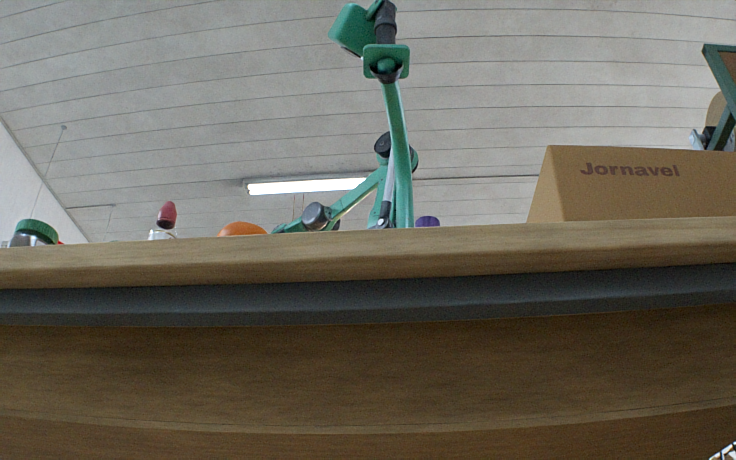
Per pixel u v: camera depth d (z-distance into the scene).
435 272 0.637
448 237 0.619
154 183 4.663
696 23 3.190
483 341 0.713
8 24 3.266
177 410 0.704
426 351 0.715
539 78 3.697
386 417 0.677
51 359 0.755
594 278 0.621
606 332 0.700
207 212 4.990
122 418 0.703
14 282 0.680
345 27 0.901
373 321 0.655
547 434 0.681
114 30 3.389
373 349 0.723
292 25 3.411
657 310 0.706
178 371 0.731
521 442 0.709
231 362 0.732
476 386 0.685
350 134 4.198
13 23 3.265
